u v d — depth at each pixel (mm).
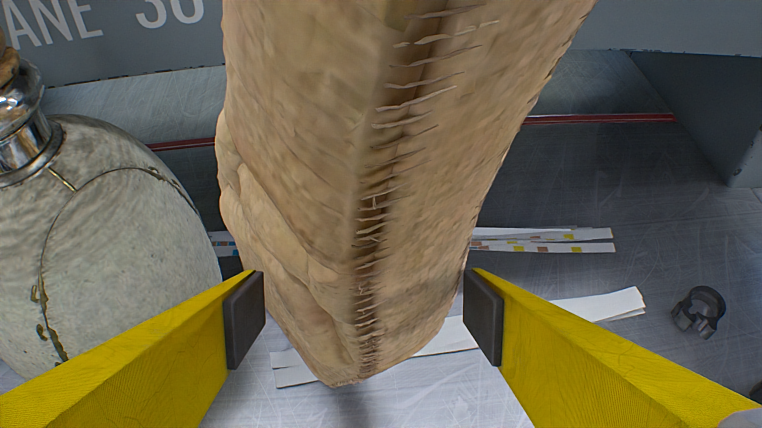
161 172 248
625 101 545
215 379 89
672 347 348
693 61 487
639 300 368
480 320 110
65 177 198
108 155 217
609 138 501
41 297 193
